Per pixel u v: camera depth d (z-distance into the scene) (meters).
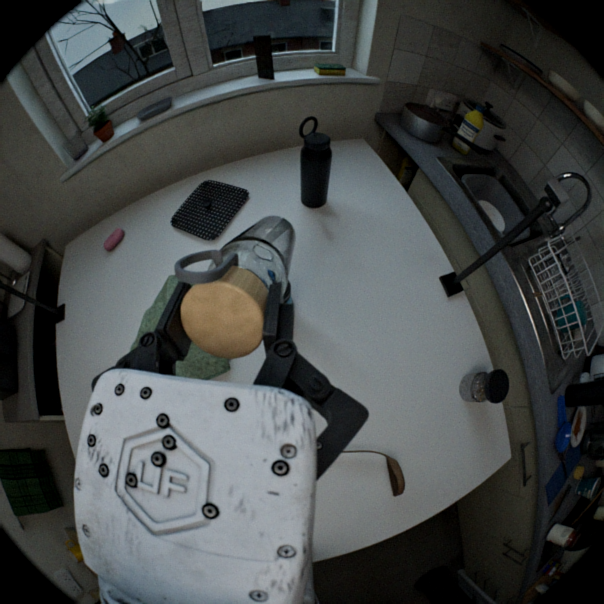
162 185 0.750
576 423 0.330
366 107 0.691
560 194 0.179
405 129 0.668
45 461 0.426
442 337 0.532
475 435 0.449
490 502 0.590
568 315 0.385
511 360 0.537
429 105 0.659
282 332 0.122
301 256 0.594
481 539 0.577
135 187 0.690
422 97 0.643
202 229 0.608
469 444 0.443
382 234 0.618
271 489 0.056
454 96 0.597
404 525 0.380
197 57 0.399
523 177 0.648
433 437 0.456
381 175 0.695
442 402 0.482
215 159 0.751
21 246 0.502
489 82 0.498
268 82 0.503
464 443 0.445
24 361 0.402
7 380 0.310
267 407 0.075
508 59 0.250
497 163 0.664
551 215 0.521
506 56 0.246
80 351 0.504
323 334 0.535
